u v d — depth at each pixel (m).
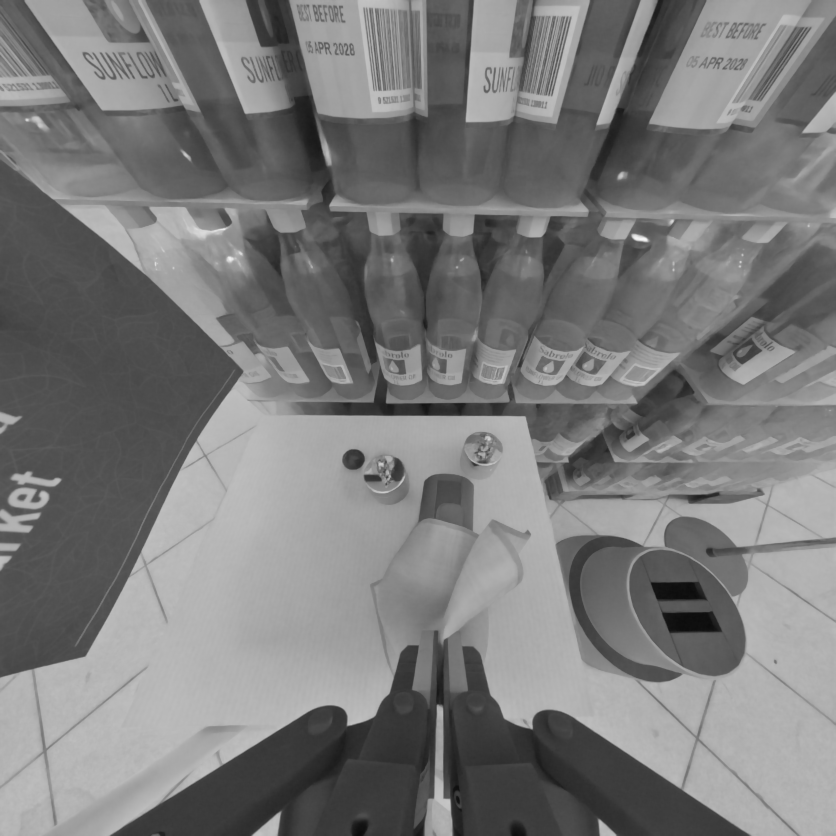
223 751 0.733
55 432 0.189
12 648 0.175
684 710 0.798
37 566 0.182
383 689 0.279
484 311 0.424
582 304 0.427
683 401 0.655
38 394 0.178
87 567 0.209
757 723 0.786
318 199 0.313
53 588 0.191
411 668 0.085
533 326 0.452
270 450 0.432
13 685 0.796
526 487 0.407
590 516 1.112
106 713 0.768
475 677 0.082
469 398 0.498
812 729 0.782
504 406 0.657
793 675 0.848
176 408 0.282
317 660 0.291
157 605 0.911
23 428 0.175
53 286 0.190
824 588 0.985
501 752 0.053
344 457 0.395
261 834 0.660
